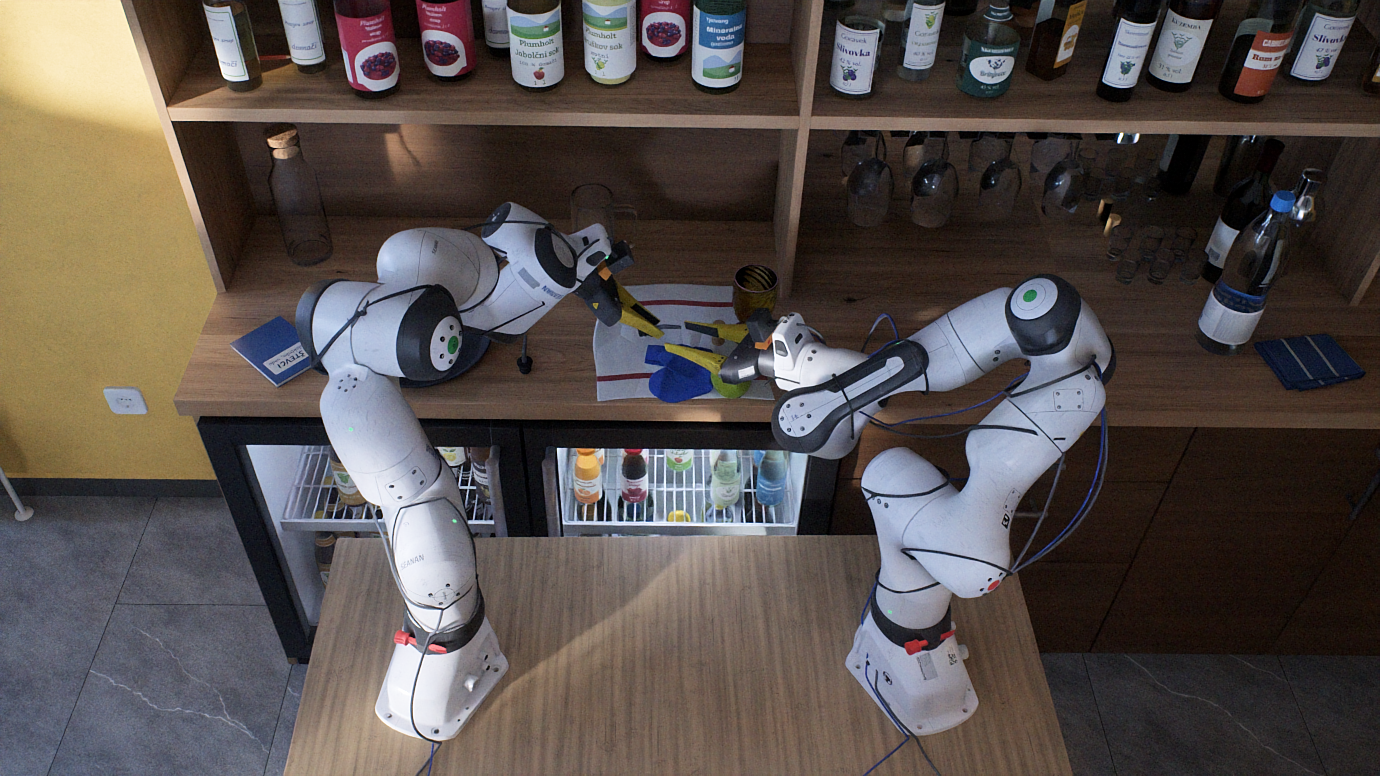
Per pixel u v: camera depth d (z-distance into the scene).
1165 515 2.286
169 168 2.335
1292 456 2.166
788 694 1.874
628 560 2.053
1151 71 2.035
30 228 2.438
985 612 1.990
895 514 1.686
